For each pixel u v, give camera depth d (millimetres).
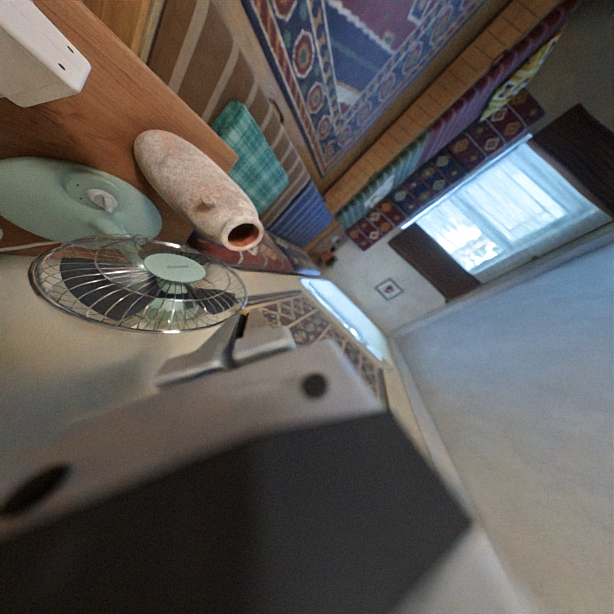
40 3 163
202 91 488
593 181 1570
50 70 143
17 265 308
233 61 473
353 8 752
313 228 1656
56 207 270
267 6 623
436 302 2334
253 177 740
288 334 54
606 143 1491
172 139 261
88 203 284
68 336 288
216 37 425
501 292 1993
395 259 2356
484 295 2108
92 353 294
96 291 216
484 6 1079
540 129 1647
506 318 1542
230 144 585
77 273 210
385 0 789
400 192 1985
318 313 1220
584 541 494
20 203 249
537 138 1605
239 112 539
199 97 495
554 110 1590
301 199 1174
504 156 1892
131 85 228
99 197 276
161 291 280
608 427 653
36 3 162
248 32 651
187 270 275
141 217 358
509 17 1134
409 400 1260
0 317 254
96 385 271
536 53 1196
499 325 1514
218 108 537
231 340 65
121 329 204
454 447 890
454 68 1271
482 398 1031
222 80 490
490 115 1558
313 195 1204
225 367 50
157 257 257
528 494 624
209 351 52
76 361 275
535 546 530
